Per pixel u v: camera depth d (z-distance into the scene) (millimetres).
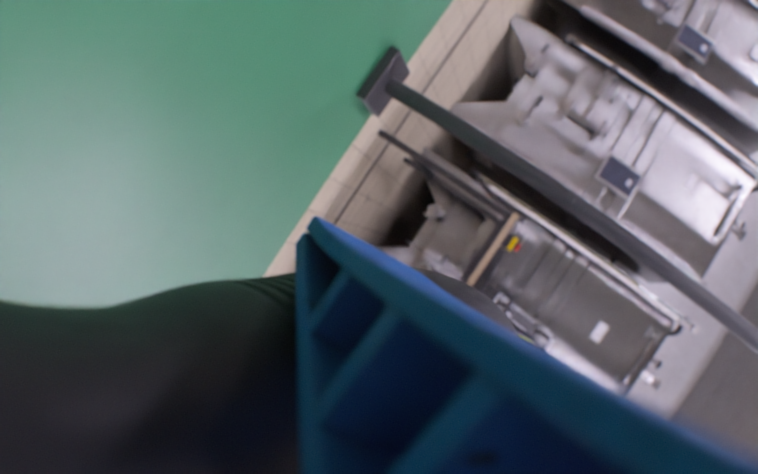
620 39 3463
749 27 3168
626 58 3658
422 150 3679
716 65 3227
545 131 3491
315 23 393
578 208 494
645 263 480
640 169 3312
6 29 186
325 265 55
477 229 3558
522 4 3601
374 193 3353
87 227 310
